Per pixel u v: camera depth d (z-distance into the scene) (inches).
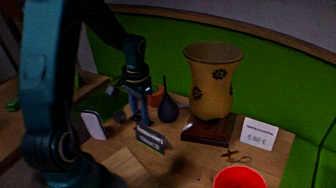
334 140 42.57
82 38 32.78
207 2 26.68
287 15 27.09
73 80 7.05
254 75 34.98
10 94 15.79
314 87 34.37
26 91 5.09
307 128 41.92
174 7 27.56
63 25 5.16
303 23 27.68
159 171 18.07
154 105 21.94
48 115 6.06
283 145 24.90
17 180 31.50
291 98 37.27
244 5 26.67
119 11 25.17
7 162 12.26
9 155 12.32
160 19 27.68
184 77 37.72
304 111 38.88
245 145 23.13
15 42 37.75
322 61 30.22
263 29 28.20
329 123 39.62
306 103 37.37
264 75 34.60
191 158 20.02
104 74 39.28
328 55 28.25
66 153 7.42
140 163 17.25
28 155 5.98
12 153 12.64
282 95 37.18
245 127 22.17
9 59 38.61
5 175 30.29
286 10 26.44
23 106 5.26
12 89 16.34
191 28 28.96
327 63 30.29
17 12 38.69
